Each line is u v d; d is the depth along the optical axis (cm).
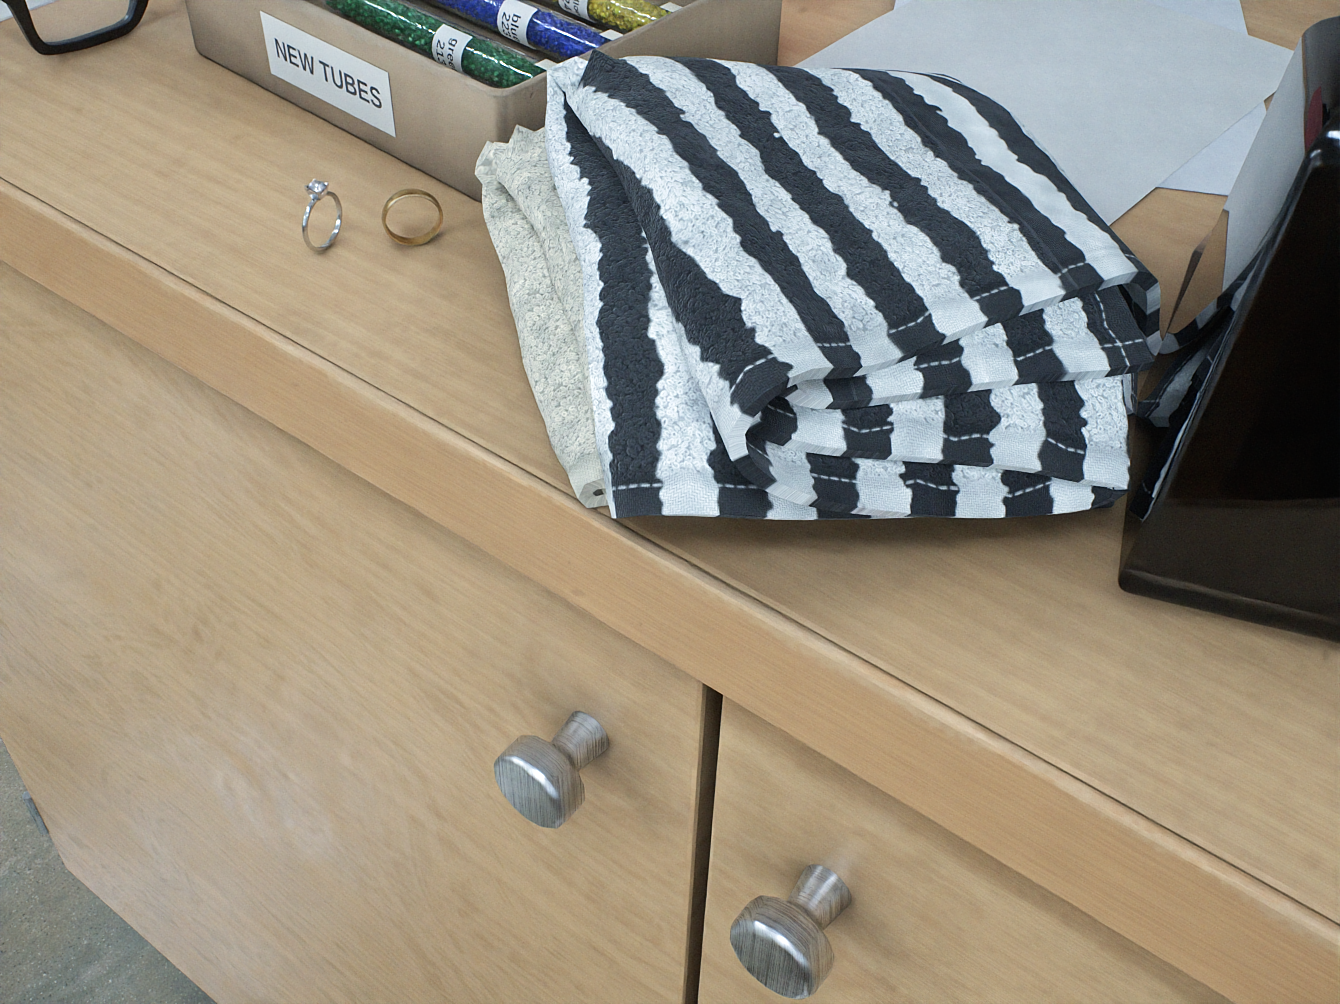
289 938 82.3
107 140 49.0
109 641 72.3
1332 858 28.5
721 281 31.4
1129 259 35.3
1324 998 28.2
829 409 32.4
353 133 49.4
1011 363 33.2
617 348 33.4
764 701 34.9
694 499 32.3
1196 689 31.7
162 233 44.7
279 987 90.6
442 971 67.8
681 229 32.4
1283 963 28.4
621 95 35.7
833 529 35.3
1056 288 34.0
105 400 55.1
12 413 62.6
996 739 30.5
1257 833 28.9
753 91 37.1
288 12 48.2
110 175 47.3
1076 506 33.8
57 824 106.7
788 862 41.6
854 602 33.4
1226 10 59.5
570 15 56.9
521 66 50.0
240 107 51.0
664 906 48.5
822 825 39.4
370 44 45.9
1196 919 29.3
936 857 36.8
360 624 51.5
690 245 32.0
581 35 52.0
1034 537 35.3
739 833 42.5
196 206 45.9
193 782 76.9
